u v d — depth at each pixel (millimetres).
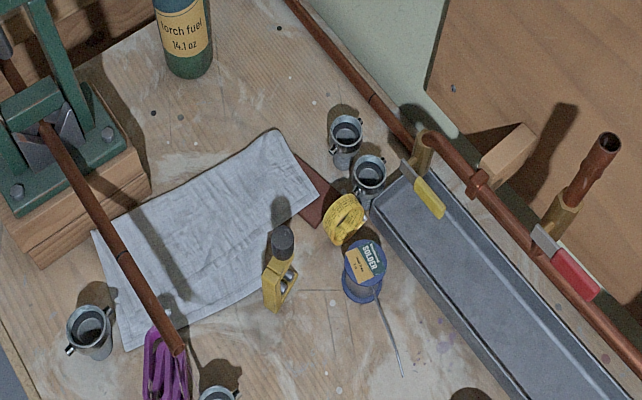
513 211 746
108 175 703
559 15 541
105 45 1039
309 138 819
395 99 847
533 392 687
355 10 829
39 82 642
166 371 602
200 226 755
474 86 671
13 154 647
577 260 694
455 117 723
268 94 846
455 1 636
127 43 872
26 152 645
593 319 566
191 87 846
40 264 719
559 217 532
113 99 833
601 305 697
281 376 687
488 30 617
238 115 830
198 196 769
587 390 690
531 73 596
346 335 709
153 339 626
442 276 740
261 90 849
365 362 697
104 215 616
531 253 593
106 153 690
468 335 693
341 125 773
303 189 773
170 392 601
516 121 642
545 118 608
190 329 706
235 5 909
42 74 994
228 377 685
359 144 757
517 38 591
